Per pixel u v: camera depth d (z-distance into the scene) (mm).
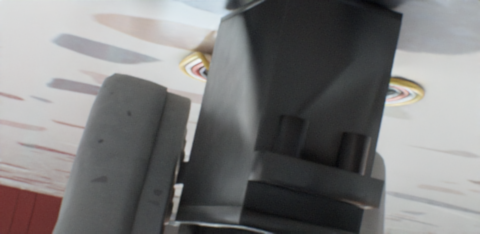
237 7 127
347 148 107
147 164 130
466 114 159
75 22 155
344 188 106
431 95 152
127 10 141
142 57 170
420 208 299
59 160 406
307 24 109
